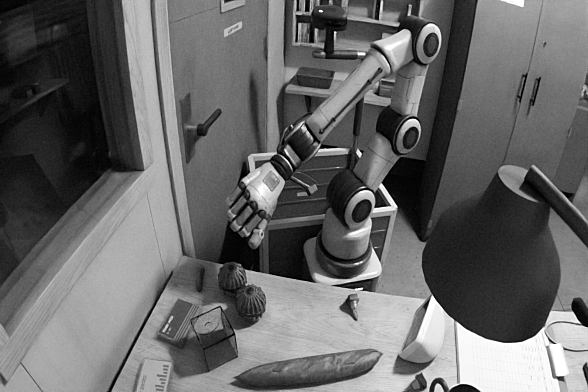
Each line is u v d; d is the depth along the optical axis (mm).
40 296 440
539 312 206
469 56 1589
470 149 1828
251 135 1663
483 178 1895
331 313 813
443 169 1923
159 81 760
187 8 841
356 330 775
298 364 667
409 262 2064
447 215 267
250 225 763
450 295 237
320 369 659
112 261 660
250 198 755
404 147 968
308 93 2009
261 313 766
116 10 568
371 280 1112
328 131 847
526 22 1427
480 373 667
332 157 1667
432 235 277
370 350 696
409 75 895
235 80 1322
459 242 238
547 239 213
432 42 840
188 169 1004
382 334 766
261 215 759
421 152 2366
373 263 1138
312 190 870
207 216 1205
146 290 814
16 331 384
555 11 1352
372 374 684
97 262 608
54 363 478
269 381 641
